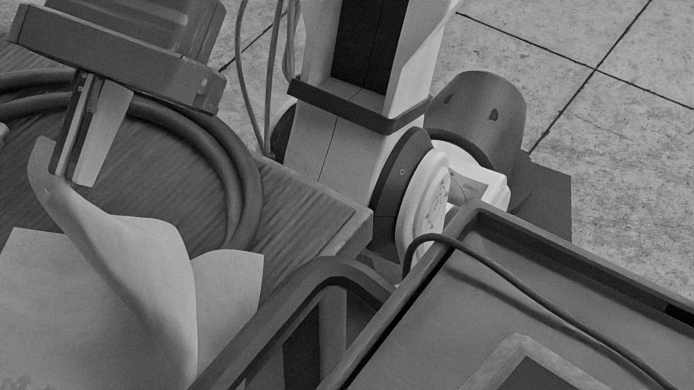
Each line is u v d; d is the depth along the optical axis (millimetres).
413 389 655
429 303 696
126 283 641
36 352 711
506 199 1569
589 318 691
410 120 1143
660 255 1886
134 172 846
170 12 597
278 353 1515
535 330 684
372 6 1102
